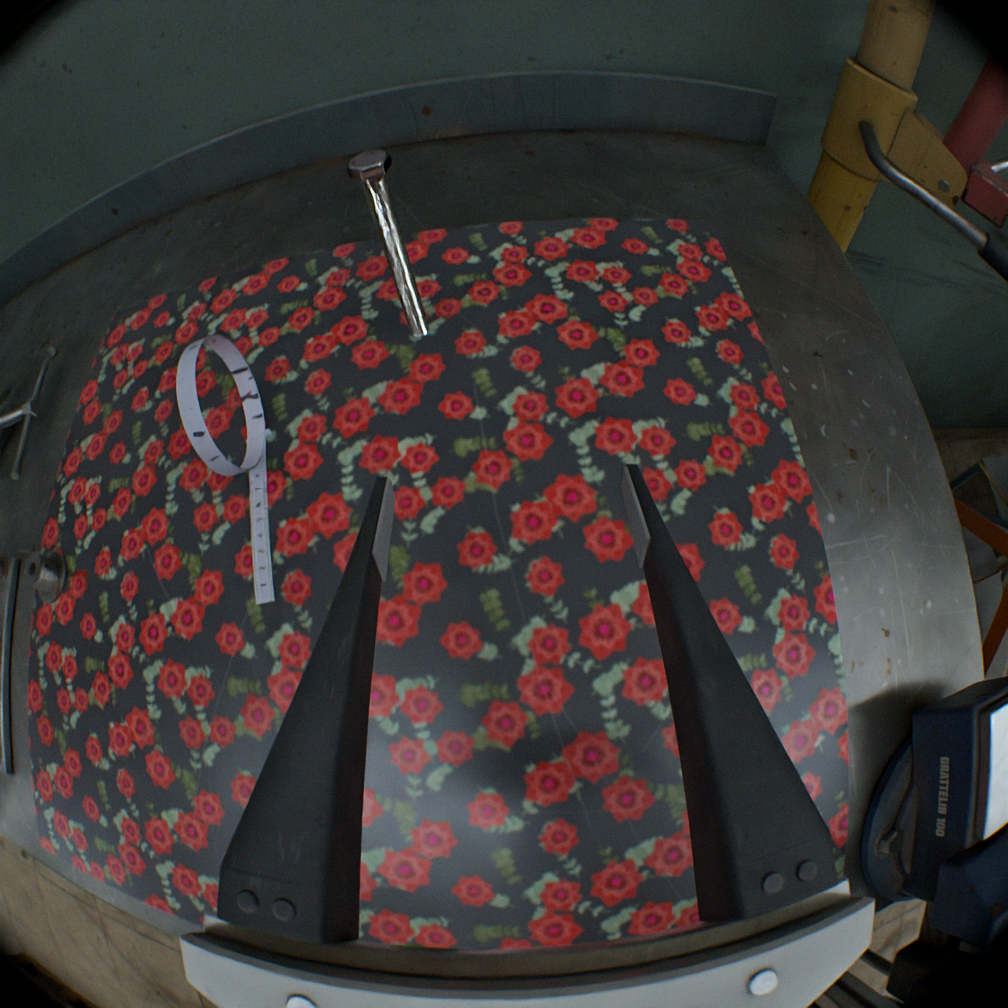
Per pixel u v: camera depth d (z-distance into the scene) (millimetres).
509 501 270
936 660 208
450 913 190
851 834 180
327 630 111
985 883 78
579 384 294
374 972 60
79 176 369
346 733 94
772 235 341
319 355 321
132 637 257
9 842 839
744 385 286
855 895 162
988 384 829
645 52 342
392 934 186
